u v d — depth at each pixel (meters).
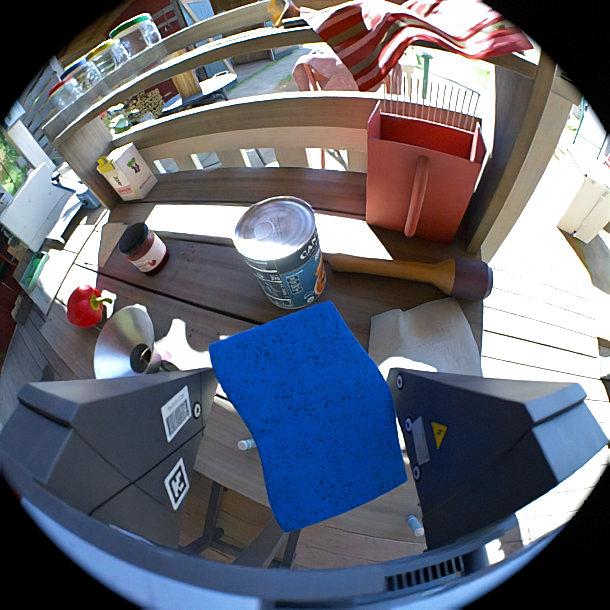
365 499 0.090
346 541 0.683
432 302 0.300
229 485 0.245
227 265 0.388
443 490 0.056
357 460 0.097
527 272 1.023
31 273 0.554
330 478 0.094
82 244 0.537
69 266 0.510
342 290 0.335
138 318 0.310
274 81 2.902
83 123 0.268
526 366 0.838
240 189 0.471
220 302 0.360
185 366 0.324
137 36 1.811
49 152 1.982
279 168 0.482
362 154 0.419
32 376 1.306
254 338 0.115
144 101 2.703
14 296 1.613
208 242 0.423
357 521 0.206
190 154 0.518
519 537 0.471
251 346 0.114
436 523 0.054
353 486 0.093
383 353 0.267
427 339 0.274
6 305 1.510
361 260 0.320
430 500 0.062
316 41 0.145
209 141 0.471
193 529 0.764
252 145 0.460
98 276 0.452
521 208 0.327
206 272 0.390
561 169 0.955
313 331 0.118
